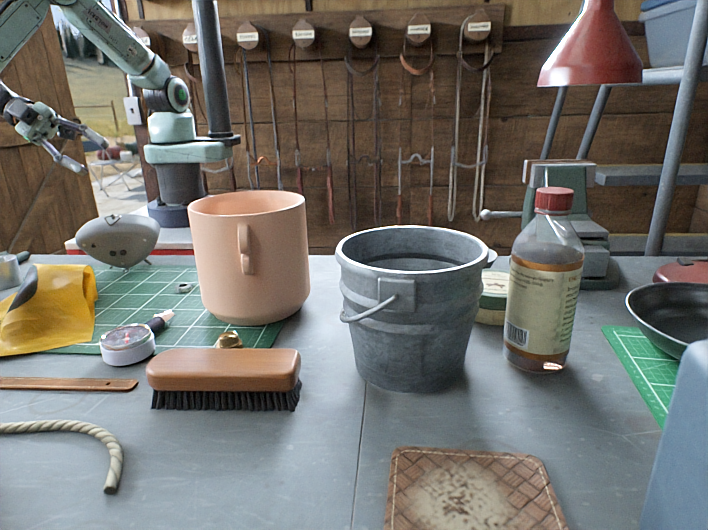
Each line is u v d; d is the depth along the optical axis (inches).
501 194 77.80
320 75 73.71
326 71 73.41
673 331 21.41
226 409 17.32
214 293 22.50
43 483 14.26
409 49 70.38
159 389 17.12
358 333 18.04
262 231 21.21
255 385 16.77
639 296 22.50
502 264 31.17
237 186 81.44
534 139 74.27
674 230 77.38
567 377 18.73
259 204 26.30
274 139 77.94
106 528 12.69
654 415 16.28
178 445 15.67
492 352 20.69
